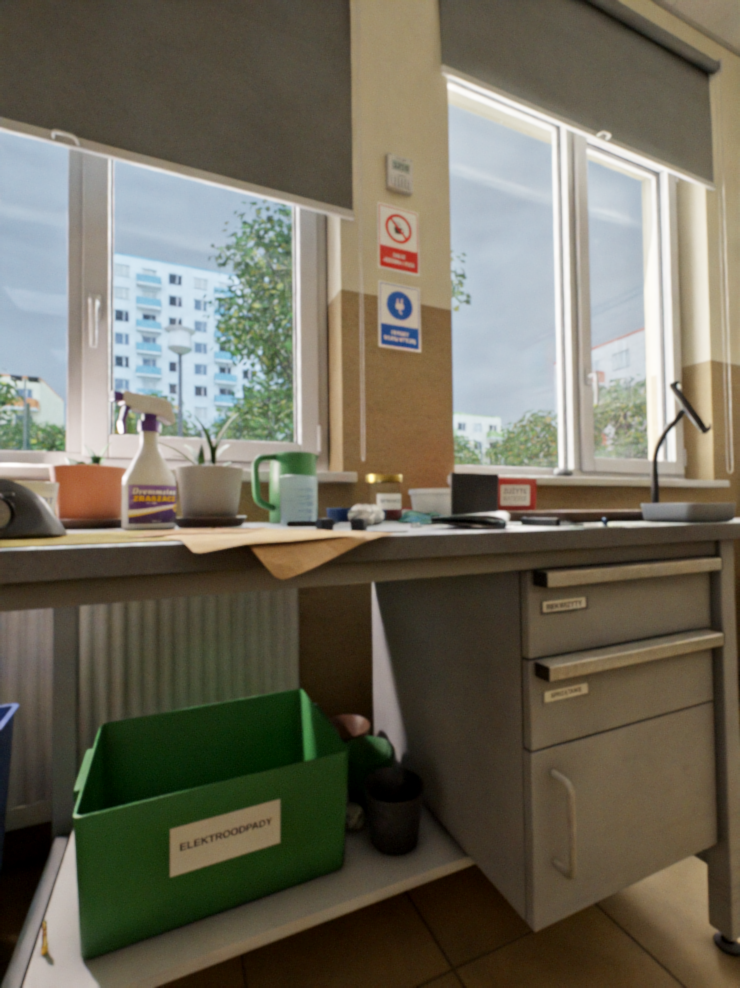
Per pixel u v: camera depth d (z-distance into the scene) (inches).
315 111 52.64
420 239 58.58
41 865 40.00
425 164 59.18
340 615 52.93
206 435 36.23
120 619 40.57
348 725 43.83
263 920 26.40
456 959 31.22
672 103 78.51
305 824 28.90
